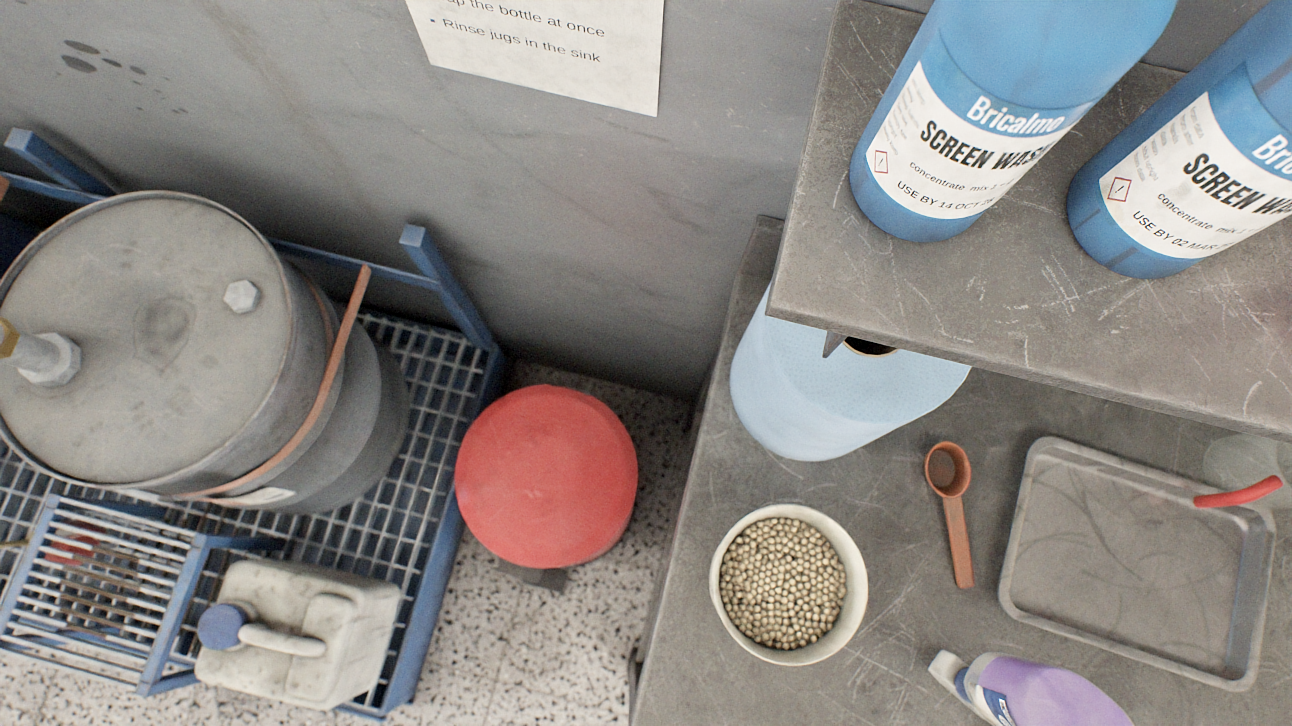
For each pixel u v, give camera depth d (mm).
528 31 649
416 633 1580
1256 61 338
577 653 1728
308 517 1780
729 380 954
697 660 878
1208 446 940
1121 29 299
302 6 700
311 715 1693
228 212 1080
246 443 1047
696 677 873
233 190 1226
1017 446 938
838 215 487
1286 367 466
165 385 1027
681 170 810
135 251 1071
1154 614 891
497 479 1306
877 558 906
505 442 1321
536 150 848
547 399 1348
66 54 914
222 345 1040
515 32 655
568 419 1334
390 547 1766
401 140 908
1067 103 334
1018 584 897
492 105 781
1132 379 464
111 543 1763
